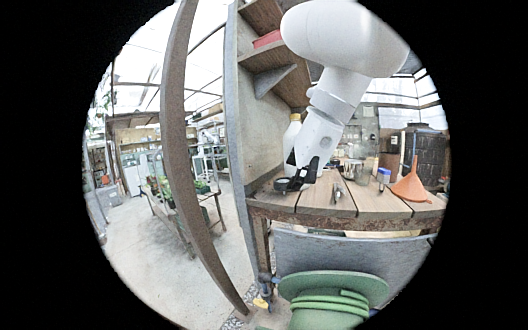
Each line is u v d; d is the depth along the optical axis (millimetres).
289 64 278
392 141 1532
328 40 61
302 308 166
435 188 785
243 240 1127
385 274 155
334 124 157
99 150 2934
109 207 1353
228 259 873
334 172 498
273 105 489
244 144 311
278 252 291
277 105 534
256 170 371
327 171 525
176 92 194
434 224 106
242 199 352
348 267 204
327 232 729
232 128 314
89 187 1887
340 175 448
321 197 294
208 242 277
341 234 687
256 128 365
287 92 500
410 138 1082
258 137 378
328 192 317
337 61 76
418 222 134
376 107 1826
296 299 199
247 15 232
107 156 1532
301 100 617
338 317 106
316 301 166
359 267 190
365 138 2033
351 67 70
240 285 626
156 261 680
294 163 318
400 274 131
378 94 1729
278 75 302
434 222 106
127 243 739
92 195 1671
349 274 160
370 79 105
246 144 319
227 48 266
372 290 135
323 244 225
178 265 715
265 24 281
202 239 261
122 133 2007
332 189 332
